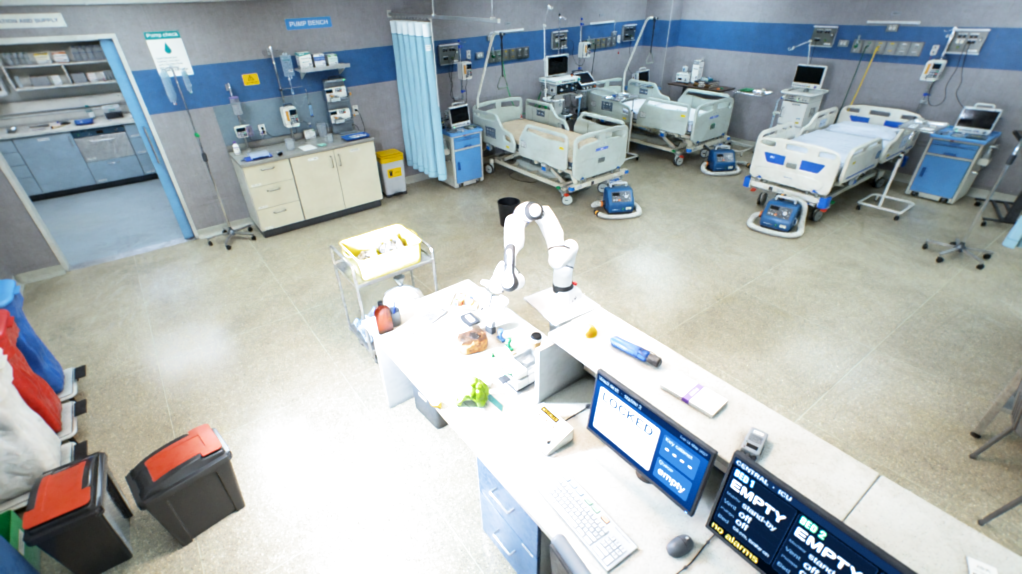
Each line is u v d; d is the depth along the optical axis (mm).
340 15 5659
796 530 1396
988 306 4188
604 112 7957
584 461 2075
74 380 3535
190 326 4248
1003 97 5683
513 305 4389
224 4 4984
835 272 4717
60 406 3237
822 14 6737
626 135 6028
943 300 4279
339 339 4038
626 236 5480
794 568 1438
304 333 4119
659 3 8240
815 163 5255
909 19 6072
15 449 2601
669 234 5495
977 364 3591
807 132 6392
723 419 1781
